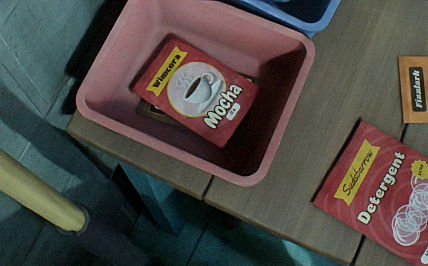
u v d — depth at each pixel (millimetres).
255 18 609
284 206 593
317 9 683
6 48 526
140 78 633
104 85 604
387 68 656
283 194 598
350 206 585
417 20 682
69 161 771
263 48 635
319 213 589
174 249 1267
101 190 956
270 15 614
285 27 605
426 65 655
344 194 591
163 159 612
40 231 772
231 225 1236
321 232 581
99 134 623
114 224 1122
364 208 583
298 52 612
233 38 643
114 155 621
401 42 670
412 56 663
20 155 634
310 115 634
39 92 620
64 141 729
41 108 640
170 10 651
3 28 506
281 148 618
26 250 743
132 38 633
